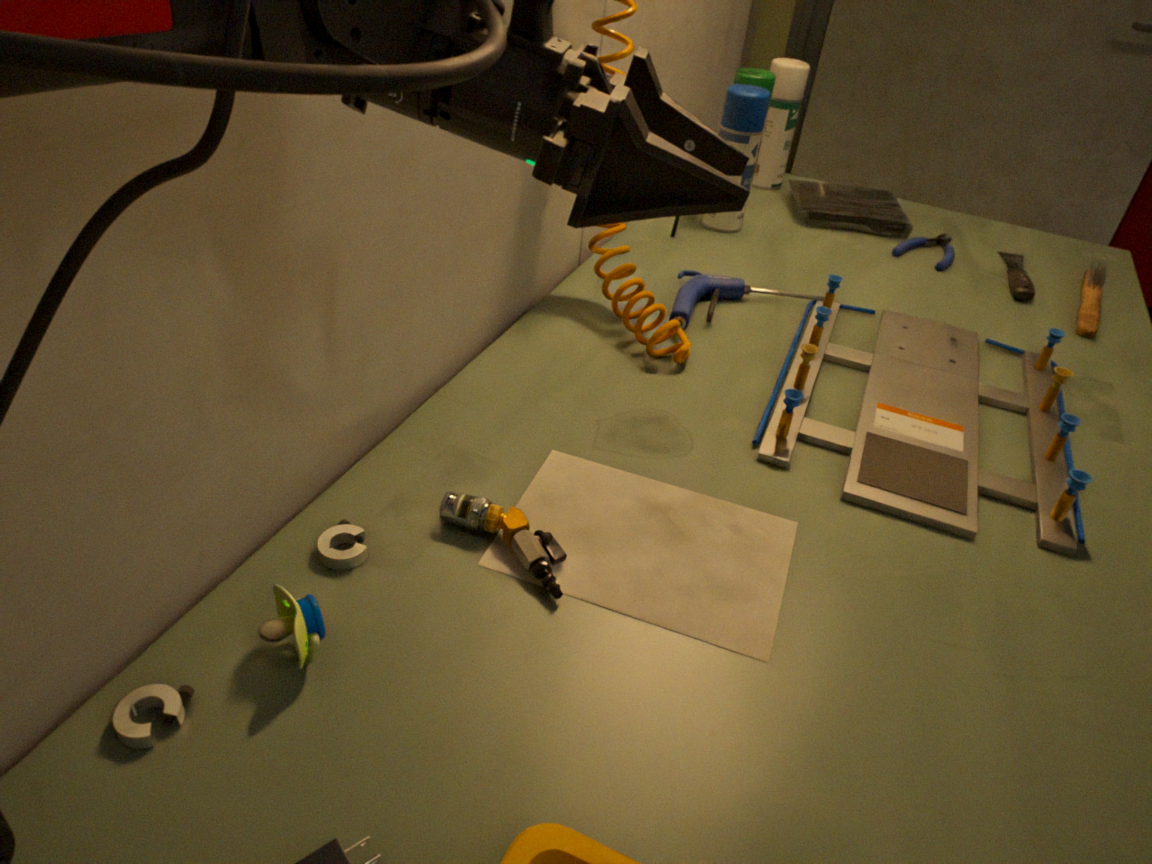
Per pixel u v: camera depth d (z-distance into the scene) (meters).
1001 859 0.499
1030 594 0.686
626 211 0.384
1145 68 2.222
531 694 0.566
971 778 0.542
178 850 0.462
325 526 0.680
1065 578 0.705
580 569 0.664
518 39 0.379
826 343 0.988
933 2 2.306
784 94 1.349
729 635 0.622
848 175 2.636
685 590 0.655
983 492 0.788
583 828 0.493
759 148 1.322
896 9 2.345
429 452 0.770
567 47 0.392
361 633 0.595
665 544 0.696
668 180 0.385
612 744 0.540
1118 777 0.551
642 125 0.364
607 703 0.565
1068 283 1.226
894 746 0.557
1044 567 0.714
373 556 0.657
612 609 0.633
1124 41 2.206
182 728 0.522
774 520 0.733
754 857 0.487
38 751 0.501
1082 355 1.042
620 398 0.871
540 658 0.591
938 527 0.742
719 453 0.808
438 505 0.712
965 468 0.803
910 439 0.838
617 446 0.803
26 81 0.253
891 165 2.576
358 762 0.514
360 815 0.487
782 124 1.377
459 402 0.840
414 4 0.351
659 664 0.596
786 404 0.796
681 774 0.527
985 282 1.202
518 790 0.509
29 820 0.468
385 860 0.468
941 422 0.868
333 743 0.523
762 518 0.734
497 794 0.505
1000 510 0.773
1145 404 0.957
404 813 0.491
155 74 0.169
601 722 0.553
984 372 0.984
